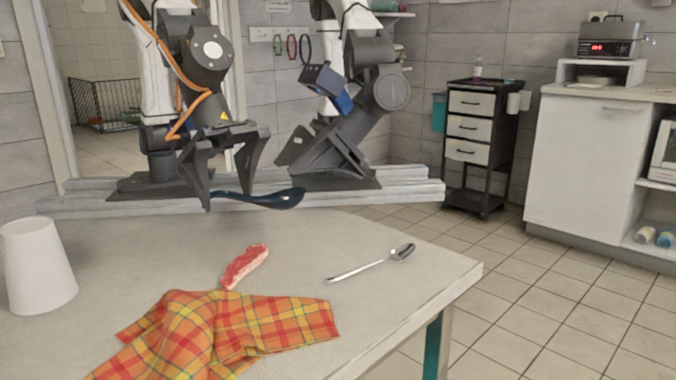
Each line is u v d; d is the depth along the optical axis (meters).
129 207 0.943
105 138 5.107
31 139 1.900
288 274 0.714
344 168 0.690
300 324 0.587
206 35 0.571
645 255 2.261
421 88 3.407
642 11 2.343
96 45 5.832
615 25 2.222
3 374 0.513
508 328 1.826
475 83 2.674
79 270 0.732
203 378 0.479
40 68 1.854
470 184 3.317
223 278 0.687
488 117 2.936
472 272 0.723
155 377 0.486
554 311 1.933
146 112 0.897
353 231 0.863
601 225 2.306
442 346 0.781
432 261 0.750
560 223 2.451
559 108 2.306
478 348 1.714
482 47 2.991
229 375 0.502
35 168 1.936
